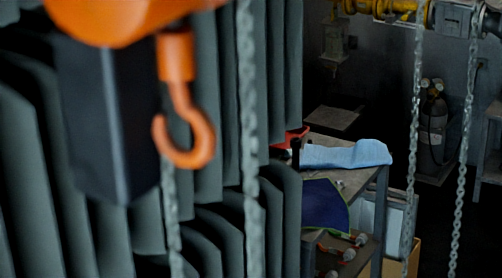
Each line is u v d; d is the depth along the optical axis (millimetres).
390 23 4056
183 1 778
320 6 4589
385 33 4443
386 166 2937
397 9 4038
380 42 4483
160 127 913
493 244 3841
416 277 3387
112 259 1604
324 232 2542
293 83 2077
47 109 1353
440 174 4345
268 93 2017
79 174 951
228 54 1767
